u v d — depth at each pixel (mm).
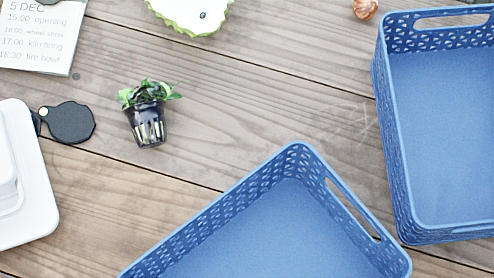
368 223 1114
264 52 1187
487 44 1186
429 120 1154
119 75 1170
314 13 1208
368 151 1145
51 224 1070
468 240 1110
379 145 1148
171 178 1126
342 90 1177
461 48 1189
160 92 1125
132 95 1133
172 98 1123
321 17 1206
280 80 1174
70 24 1181
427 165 1134
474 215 1113
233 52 1185
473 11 1101
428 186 1124
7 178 1041
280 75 1176
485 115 1158
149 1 1149
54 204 1079
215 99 1163
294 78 1176
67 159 1131
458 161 1136
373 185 1130
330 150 1144
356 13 1190
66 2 1192
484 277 1095
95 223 1104
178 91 1165
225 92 1166
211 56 1183
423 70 1177
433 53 1185
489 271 1099
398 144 1039
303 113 1160
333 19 1206
